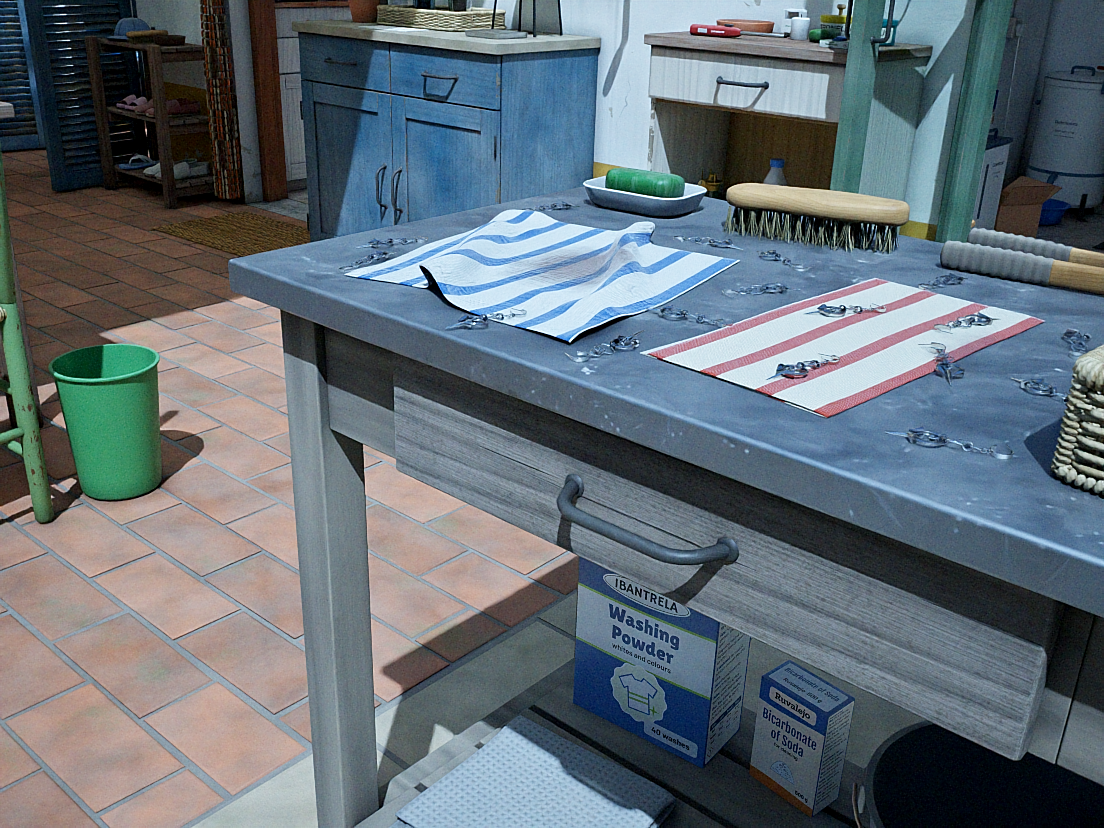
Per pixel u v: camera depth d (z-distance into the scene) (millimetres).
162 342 3130
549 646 1830
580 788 1219
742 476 643
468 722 1647
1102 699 576
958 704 615
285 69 4780
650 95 2762
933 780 1020
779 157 2988
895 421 663
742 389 704
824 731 1162
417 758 1572
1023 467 609
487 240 985
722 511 689
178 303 3464
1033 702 586
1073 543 531
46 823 1435
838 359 746
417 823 1162
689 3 3045
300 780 1522
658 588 745
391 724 1638
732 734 1326
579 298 866
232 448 2499
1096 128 4838
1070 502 571
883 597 628
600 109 3353
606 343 778
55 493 2273
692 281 924
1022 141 5471
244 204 4763
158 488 2315
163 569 2014
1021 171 5553
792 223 1066
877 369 740
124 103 4853
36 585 1954
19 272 3723
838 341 792
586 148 3380
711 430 649
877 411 677
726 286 919
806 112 2493
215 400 2756
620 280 872
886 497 583
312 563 1057
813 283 935
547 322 812
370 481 2369
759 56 2534
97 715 1635
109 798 1479
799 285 929
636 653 1285
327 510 1018
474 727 1359
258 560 2053
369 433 950
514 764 1252
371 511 2243
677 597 736
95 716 1633
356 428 961
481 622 1890
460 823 1165
